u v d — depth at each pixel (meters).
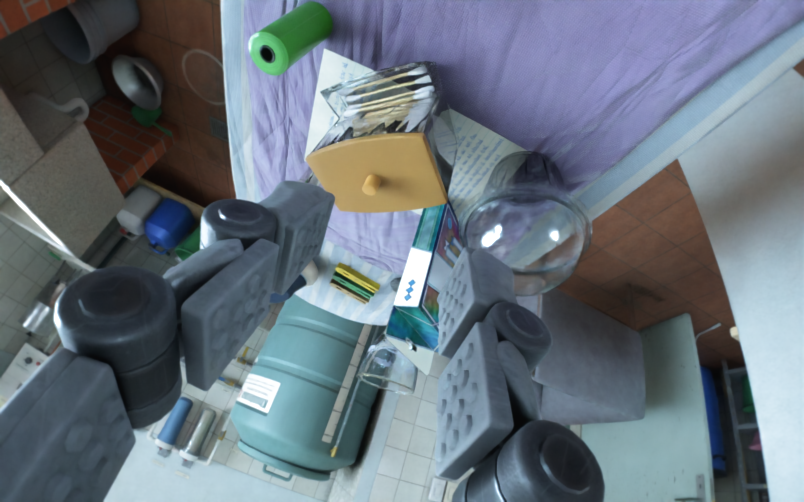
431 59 0.209
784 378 0.274
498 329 0.053
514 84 0.206
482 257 0.073
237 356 2.081
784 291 0.310
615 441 1.730
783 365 0.281
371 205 0.238
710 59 0.150
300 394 1.465
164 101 1.510
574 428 2.134
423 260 0.266
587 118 0.208
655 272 1.495
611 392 1.196
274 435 1.347
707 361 2.028
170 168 2.005
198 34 1.152
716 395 2.122
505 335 0.052
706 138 0.510
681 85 0.167
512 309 0.058
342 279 0.498
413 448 1.640
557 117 0.215
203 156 1.800
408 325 0.269
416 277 0.258
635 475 1.494
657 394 1.614
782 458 0.241
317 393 1.488
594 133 0.214
